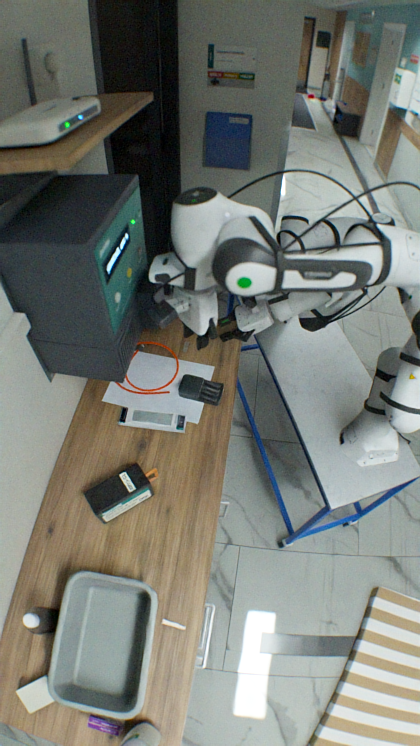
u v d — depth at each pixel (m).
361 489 1.061
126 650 0.655
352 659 1.225
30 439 0.796
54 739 0.506
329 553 1.585
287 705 1.151
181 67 1.475
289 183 3.970
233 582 1.512
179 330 1.236
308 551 1.595
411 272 0.552
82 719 0.547
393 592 1.387
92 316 0.662
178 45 1.382
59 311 0.664
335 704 1.094
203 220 0.550
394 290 2.792
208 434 1.000
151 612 0.635
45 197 0.643
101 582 0.694
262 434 1.991
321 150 4.844
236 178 1.951
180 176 1.982
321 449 1.150
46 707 0.554
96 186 0.663
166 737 0.534
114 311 0.696
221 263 0.525
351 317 2.572
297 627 1.375
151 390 1.078
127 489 0.805
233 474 1.847
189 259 0.613
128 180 0.677
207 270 0.632
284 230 1.276
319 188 3.930
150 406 1.052
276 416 2.061
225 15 1.234
